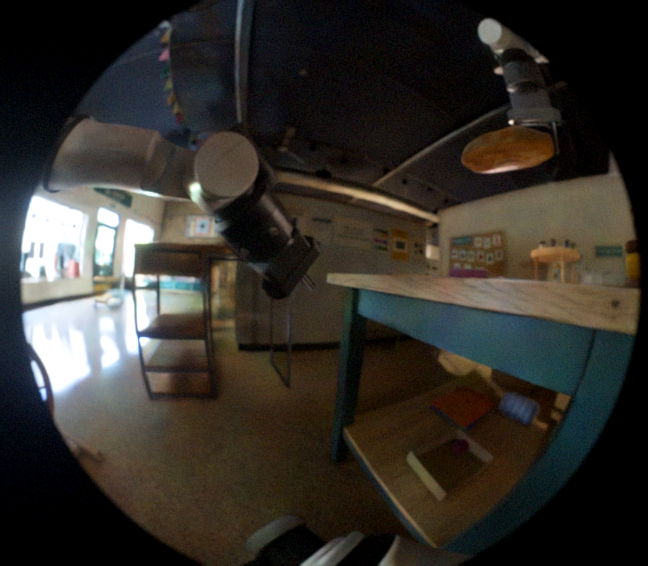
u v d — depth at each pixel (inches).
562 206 45.44
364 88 84.05
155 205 227.75
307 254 11.58
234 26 27.45
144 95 47.45
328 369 63.44
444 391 32.15
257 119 115.55
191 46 29.81
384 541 2.13
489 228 96.37
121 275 158.74
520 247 75.75
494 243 93.13
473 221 108.37
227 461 20.37
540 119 4.33
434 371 60.38
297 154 175.01
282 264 10.49
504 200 82.36
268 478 19.08
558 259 16.27
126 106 45.73
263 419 34.29
